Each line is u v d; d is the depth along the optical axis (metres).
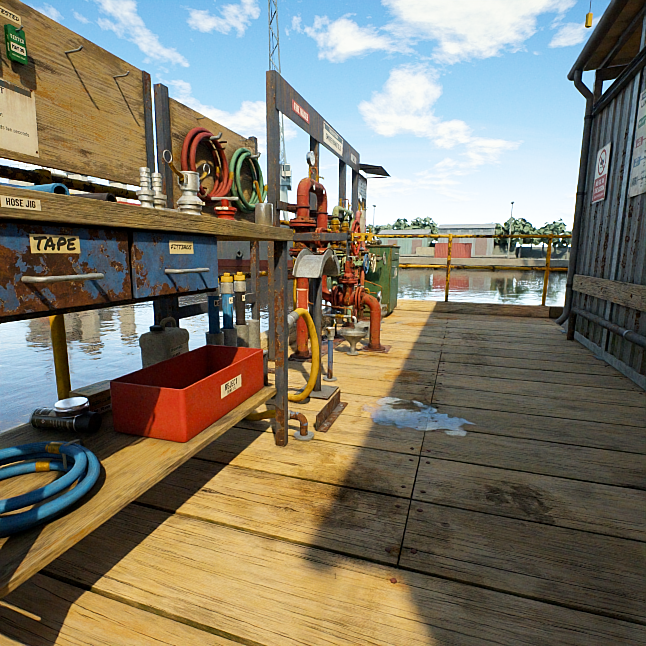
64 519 0.835
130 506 1.296
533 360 3.175
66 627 0.870
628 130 3.043
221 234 1.123
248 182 2.506
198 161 2.025
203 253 1.074
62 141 1.329
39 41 1.233
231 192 2.272
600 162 3.596
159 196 1.029
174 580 1.003
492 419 2.021
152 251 0.895
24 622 0.879
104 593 0.969
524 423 1.976
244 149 2.330
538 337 4.074
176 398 1.157
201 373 1.685
